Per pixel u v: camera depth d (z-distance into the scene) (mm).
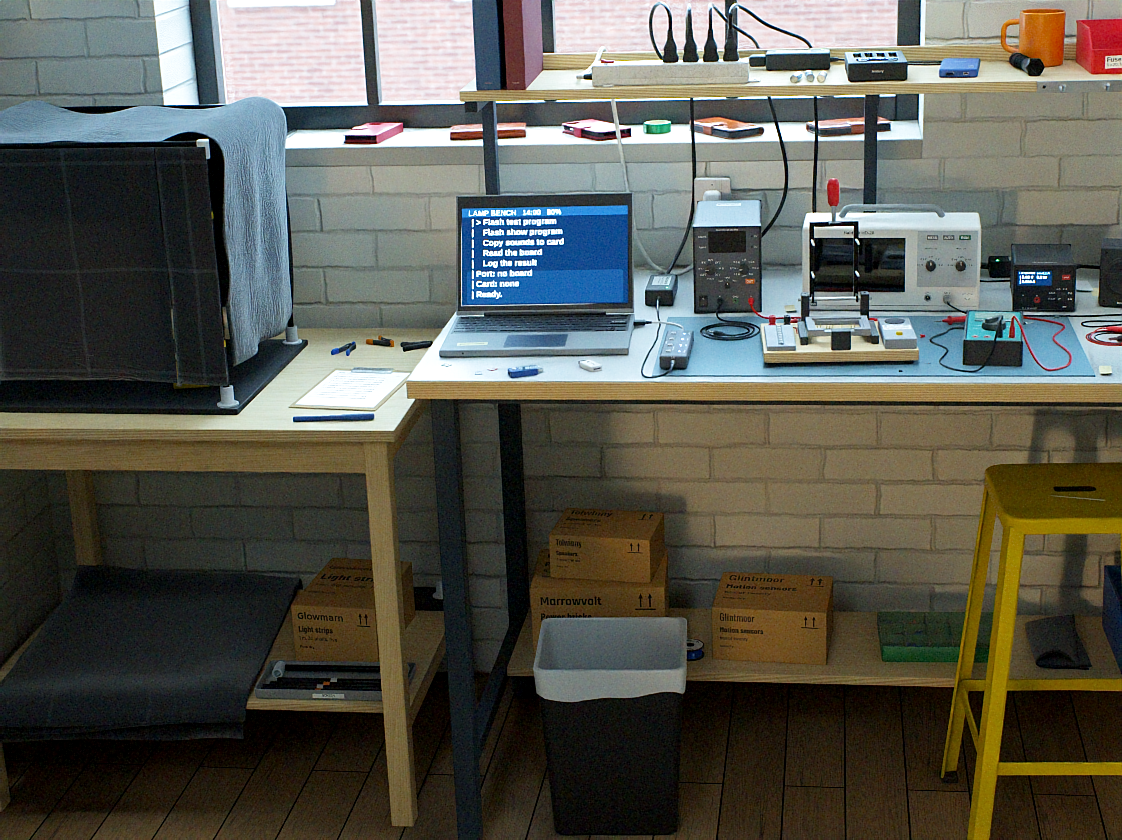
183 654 3732
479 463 3982
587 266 3426
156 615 3917
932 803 3534
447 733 3871
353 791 3659
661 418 3897
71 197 3299
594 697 3356
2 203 3322
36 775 3768
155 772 3761
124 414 3404
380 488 3319
